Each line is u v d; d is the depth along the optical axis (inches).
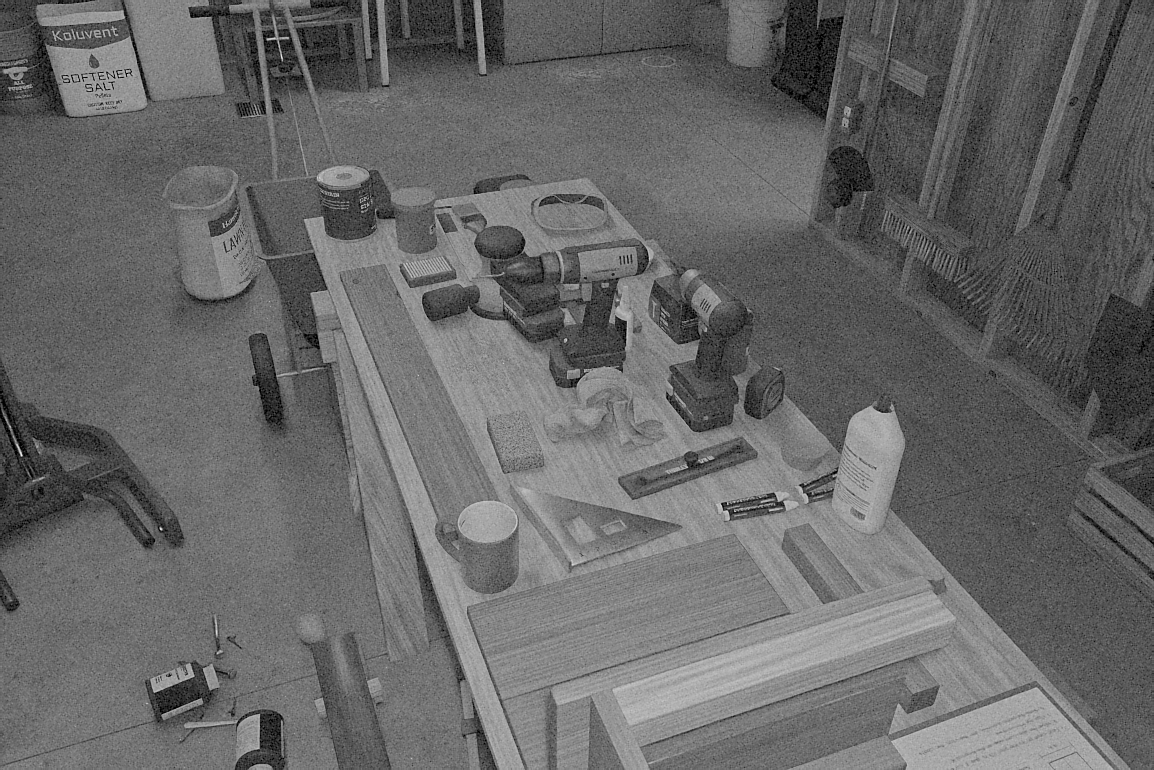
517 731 44.42
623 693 33.73
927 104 127.37
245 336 125.82
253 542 97.14
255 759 74.95
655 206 156.87
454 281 77.18
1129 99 100.31
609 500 57.57
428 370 66.36
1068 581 94.70
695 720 34.10
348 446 78.68
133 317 128.92
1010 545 98.34
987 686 47.71
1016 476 106.55
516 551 51.13
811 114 188.56
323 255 80.12
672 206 156.95
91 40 175.08
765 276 139.78
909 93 130.12
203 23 183.42
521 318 68.80
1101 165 104.82
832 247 146.80
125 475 100.87
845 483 55.17
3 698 82.83
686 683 34.09
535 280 61.43
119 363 120.74
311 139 175.75
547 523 55.29
